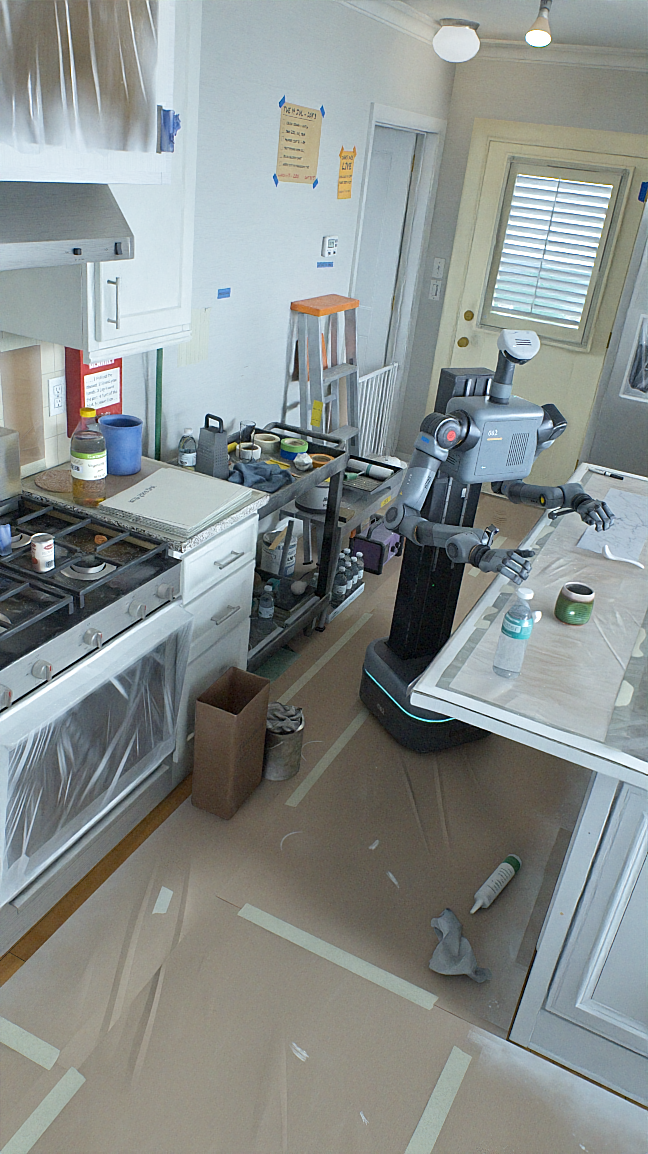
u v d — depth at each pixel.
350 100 3.723
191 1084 1.904
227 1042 2.002
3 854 1.901
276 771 2.821
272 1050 1.996
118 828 2.427
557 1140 1.881
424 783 2.910
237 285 3.340
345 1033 2.055
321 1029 2.057
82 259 1.857
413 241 5.016
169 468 2.688
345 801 2.786
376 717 3.220
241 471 3.054
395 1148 1.830
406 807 2.792
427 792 2.870
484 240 4.961
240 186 3.160
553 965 1.935
